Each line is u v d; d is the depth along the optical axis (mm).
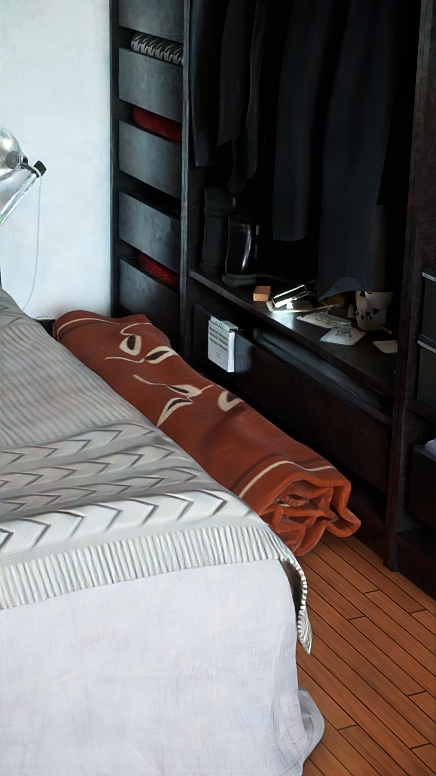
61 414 2382
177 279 3734
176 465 2194
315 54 2772
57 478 2153
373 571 2852
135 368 3418
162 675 2032
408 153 2826
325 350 2989
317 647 2570
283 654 2122
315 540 2915
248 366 3341
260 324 3683
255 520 2104
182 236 3561
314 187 2863
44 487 2119
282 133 2873
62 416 2375
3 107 3765
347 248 2738
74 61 3809
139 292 3895
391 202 2821
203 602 2030
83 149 3900
